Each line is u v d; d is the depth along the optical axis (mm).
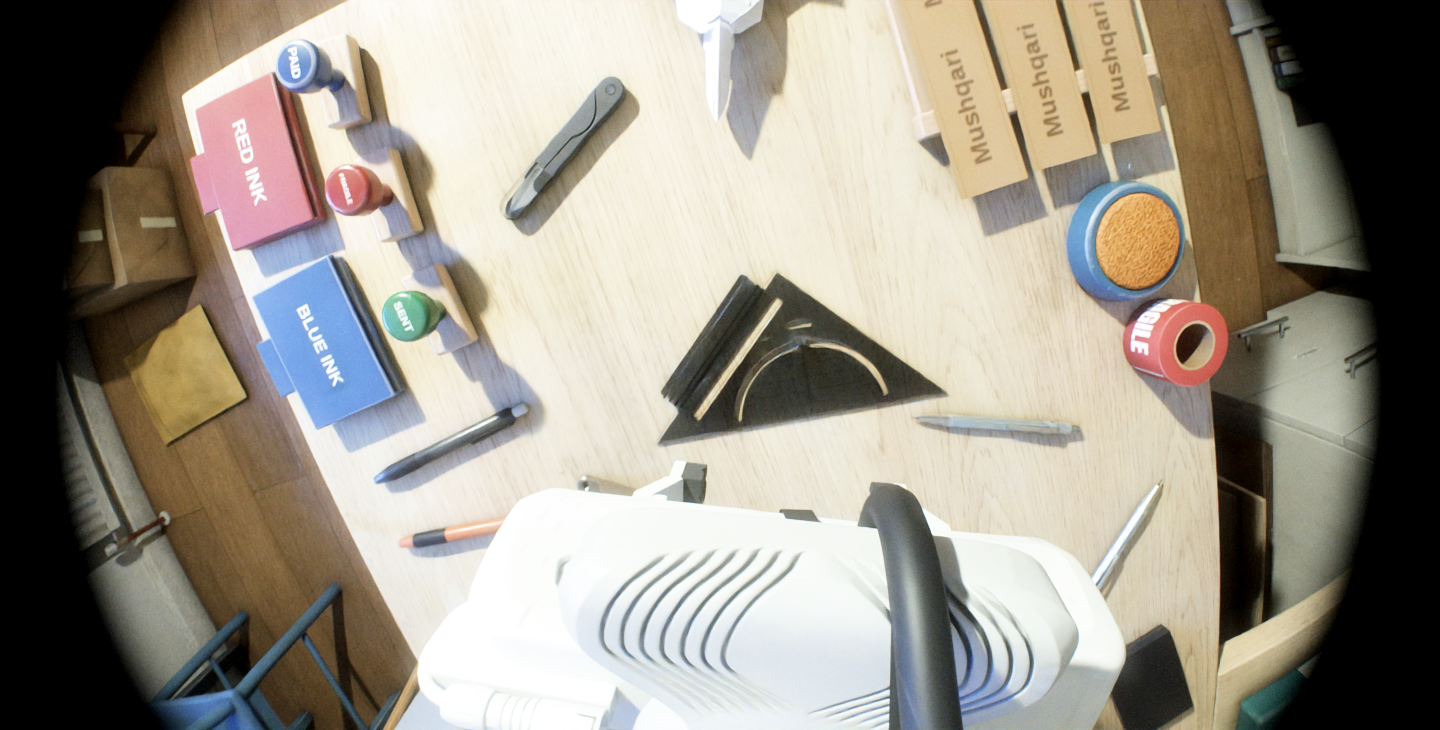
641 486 437
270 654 1182
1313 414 799
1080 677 133
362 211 336
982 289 404
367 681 1533
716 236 397
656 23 367
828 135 382
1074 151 364
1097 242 372
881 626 89
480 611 156
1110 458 432
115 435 1364
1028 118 362
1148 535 447
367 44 368
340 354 396
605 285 404
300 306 388
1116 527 445
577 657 149
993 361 415
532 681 150
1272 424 867
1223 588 838
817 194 391
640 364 416
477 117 380
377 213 374
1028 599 90
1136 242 369
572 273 402
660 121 381
